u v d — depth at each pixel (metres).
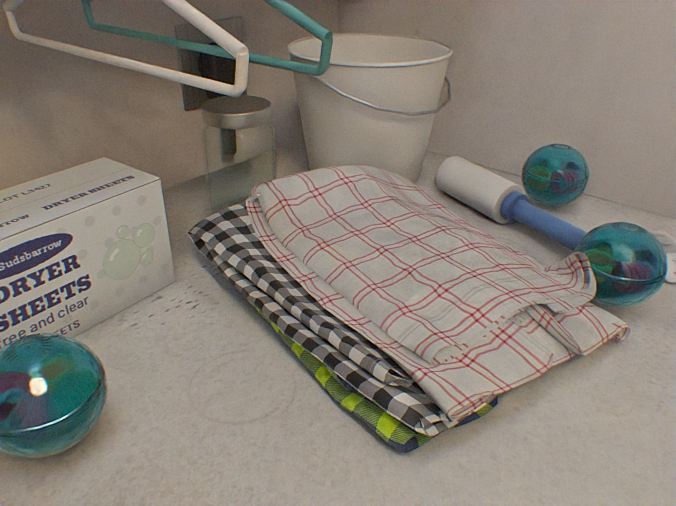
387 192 0.567
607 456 0.353
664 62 0.679
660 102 0.698
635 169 0.746
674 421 0.379
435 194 0.702
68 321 0.442
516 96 0.817
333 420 0.378
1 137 0.622
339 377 0.376
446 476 0.340
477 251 0.477
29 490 0.328
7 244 0.384
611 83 0.727
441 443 0.362
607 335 0.425
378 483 0.335
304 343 0.398
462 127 0.894
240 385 0.406
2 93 0.608
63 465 0.344
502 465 0.347
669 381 0.412
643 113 0.715
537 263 0.523
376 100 0.624
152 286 0.502
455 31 0.842
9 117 0.622
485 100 0.851
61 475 0.338
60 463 0.345
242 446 0.358
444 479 0.338
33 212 0.414
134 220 0.465
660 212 0.745
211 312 0.483
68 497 0.324
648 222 0.639
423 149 0.707
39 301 0.416
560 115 0.785
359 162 0.673
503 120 0.844
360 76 0.608
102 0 0.658
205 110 0.574
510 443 0.362
